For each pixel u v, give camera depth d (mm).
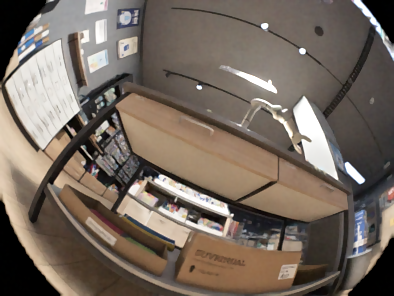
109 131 2446
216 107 3003
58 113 807
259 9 1198
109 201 2974
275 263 284
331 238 467
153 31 2012
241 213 7610
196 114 562
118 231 404
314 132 1367
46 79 465
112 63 1864
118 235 259
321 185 476
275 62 1797
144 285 161
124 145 3184
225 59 2120
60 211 189
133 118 534
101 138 2408
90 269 180
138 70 2740
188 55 2283
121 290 177
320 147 1162
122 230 478
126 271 175
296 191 485
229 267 278
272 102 2374
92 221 247
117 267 173
